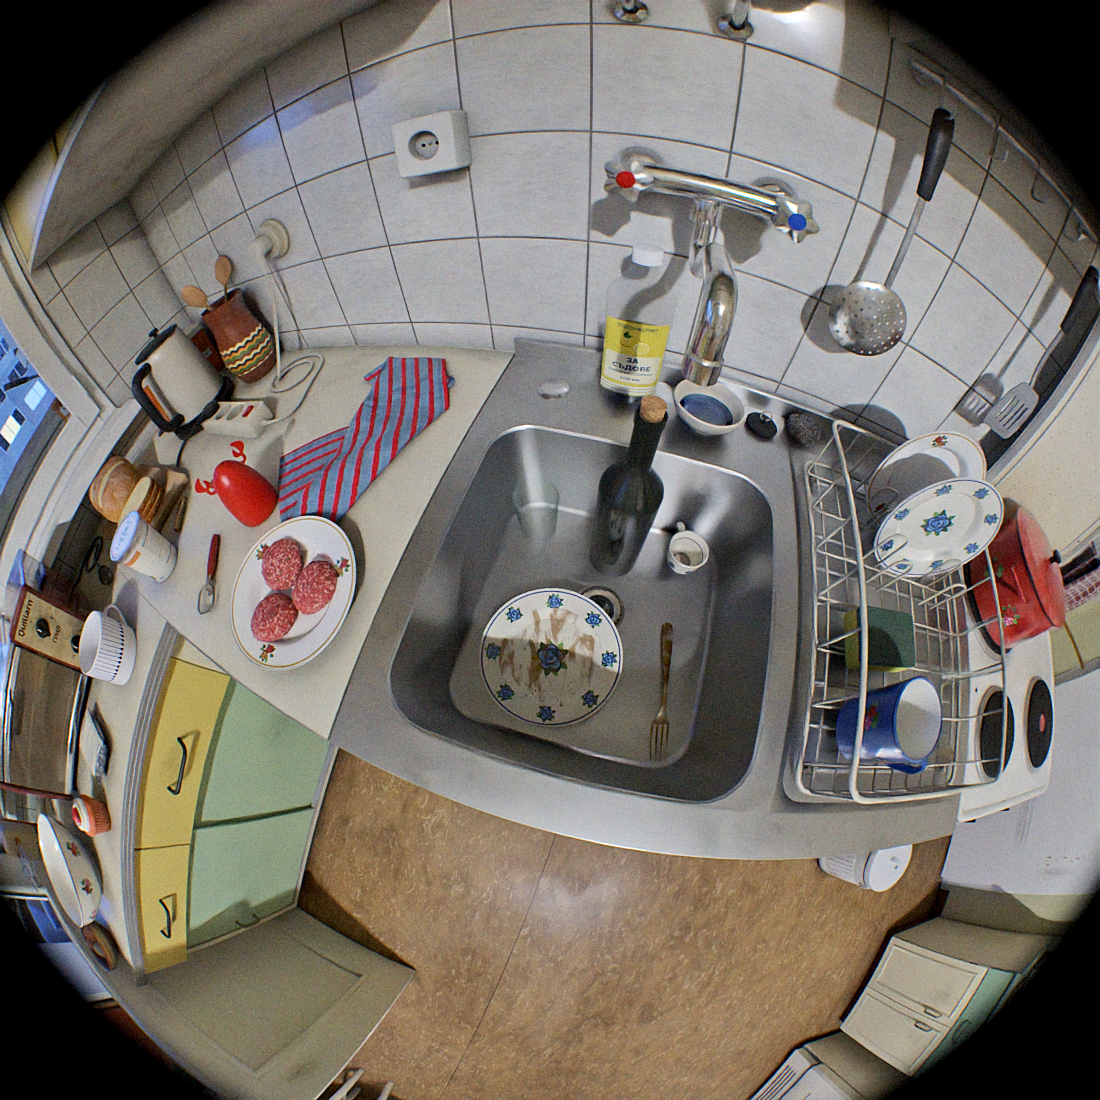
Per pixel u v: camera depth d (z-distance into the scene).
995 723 0.237
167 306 0.465
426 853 0.873
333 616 0.342
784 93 0.109
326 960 0.515
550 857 0.874
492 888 0.823
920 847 0.660
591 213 0.323
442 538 0.403
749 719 0.323
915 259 0.194
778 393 0.464
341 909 0.738
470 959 0.682
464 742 0.314
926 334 0.262
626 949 0.696
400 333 0.563
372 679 0.332
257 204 0.307
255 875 0.523
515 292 0.454
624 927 0.741
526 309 0.477
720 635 0.467
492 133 0.240
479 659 0.476
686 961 0.645
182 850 0.314
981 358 0.225
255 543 0.407
